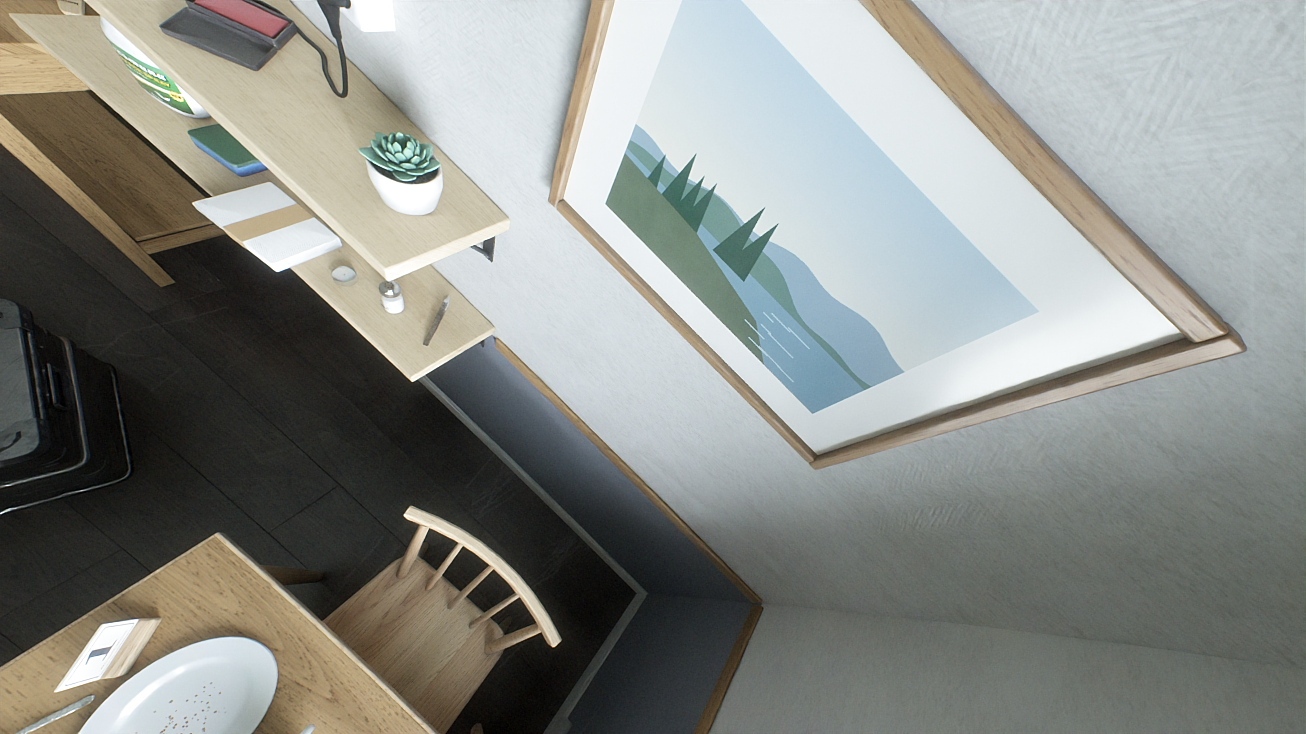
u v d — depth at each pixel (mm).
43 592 1104
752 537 846
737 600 1111
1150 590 422
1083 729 453
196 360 1402
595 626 1587
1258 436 306
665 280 534
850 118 317
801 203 376
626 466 991
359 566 1361
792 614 911
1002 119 264
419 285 916
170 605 707
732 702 853
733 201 413
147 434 1286
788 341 478
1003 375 366
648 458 909
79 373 1164
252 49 588
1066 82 256
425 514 813
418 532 871
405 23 543
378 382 1601
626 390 786
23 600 1089
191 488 1276
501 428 1444
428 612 1050
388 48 591
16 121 1320
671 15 347
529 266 721
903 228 341
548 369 931
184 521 1244
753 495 747
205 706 678
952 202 312
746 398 563
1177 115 242
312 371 1524
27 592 1096
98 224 1205
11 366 1006
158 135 820
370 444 1508
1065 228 286
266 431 1400
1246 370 289
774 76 330
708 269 483
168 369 1364
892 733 584
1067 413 366
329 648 761
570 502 1505
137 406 1302
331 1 505
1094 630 490
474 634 1072
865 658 698
